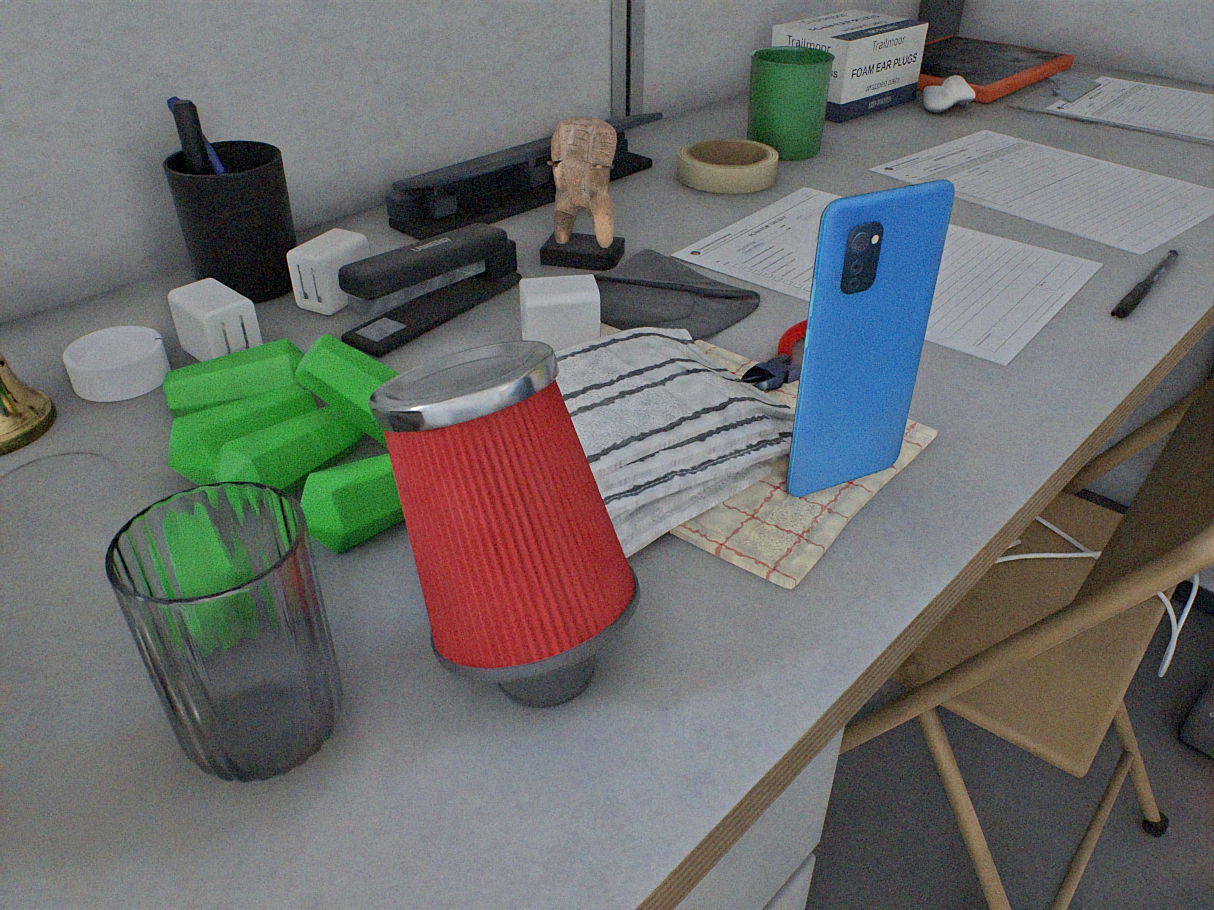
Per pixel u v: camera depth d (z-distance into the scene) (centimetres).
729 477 51.0
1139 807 126.7
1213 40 123.7
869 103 111.8
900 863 120.0
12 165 64.2
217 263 67.9
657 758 37.5
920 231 44.0
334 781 36.5
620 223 83.6
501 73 91.3
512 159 79.8
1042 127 108.9
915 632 45.0
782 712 39.4
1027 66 125.6
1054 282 74.0
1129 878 118.4
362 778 36.6
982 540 48.6
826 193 90.0
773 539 47.9
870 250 43.1
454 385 35.3
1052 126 109.2
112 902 32.4
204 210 65.5
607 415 51.7
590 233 81.7
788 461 49.4
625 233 81.8
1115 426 61.5
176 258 75.1
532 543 34.7
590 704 39.7
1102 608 68.9
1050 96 118.6
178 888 32.9
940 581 46.0
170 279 73.6
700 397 53.3
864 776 130.6
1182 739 134.3
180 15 68.2
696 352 61.4
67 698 39.7
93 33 64.6
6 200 64.7
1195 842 122.5
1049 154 100.4
